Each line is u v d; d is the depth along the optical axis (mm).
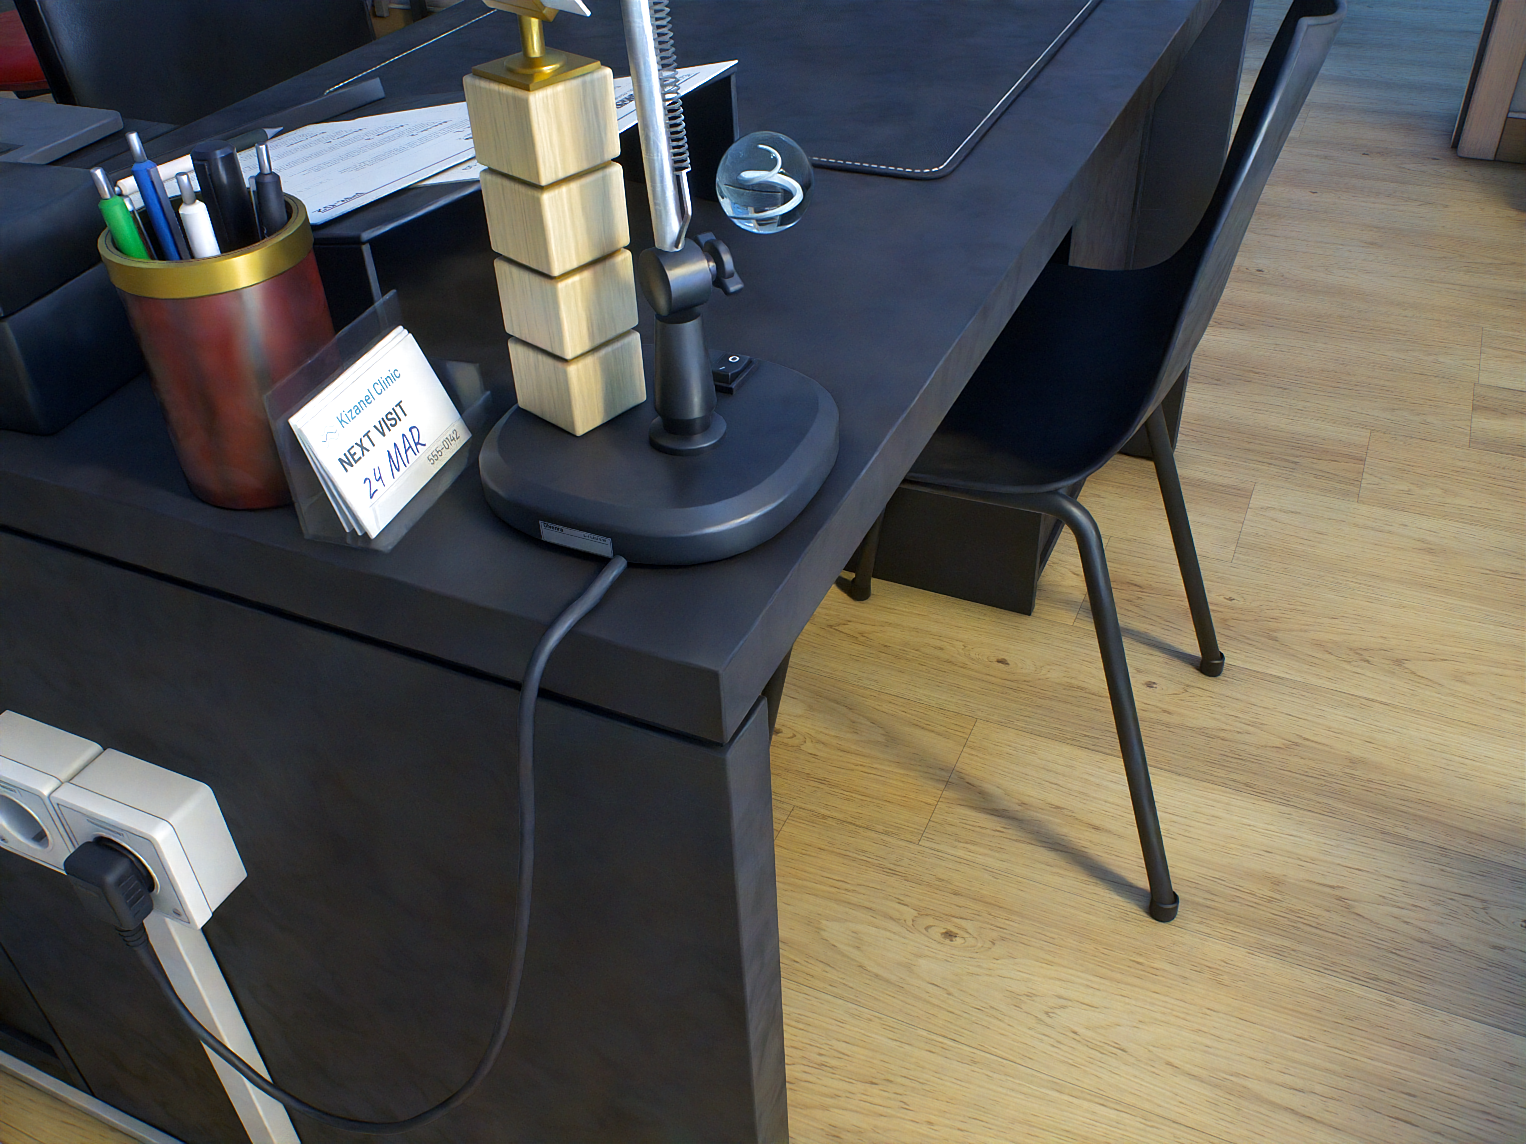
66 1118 1155
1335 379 2076
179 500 598
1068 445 1106
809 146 914
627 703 526
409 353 598
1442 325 2203
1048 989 1222
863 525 613
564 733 556
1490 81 2679
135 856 718
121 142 981
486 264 787
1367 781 1410
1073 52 1069
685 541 531
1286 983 1218
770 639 533
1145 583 1690
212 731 685
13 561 671
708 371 553
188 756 712
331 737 638
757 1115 678
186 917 735
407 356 597
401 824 657
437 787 623
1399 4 3677
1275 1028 1182
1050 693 1535
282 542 569
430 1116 749
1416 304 2265
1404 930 1259
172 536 596
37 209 617
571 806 585
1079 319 1295
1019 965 1244
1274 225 2543
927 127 935
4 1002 1132
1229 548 1742
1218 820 1375
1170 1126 1113
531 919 656
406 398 592
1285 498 1827
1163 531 1777
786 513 553
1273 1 3745
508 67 504
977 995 1220
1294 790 1404
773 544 555
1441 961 1231
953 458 1096
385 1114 888
